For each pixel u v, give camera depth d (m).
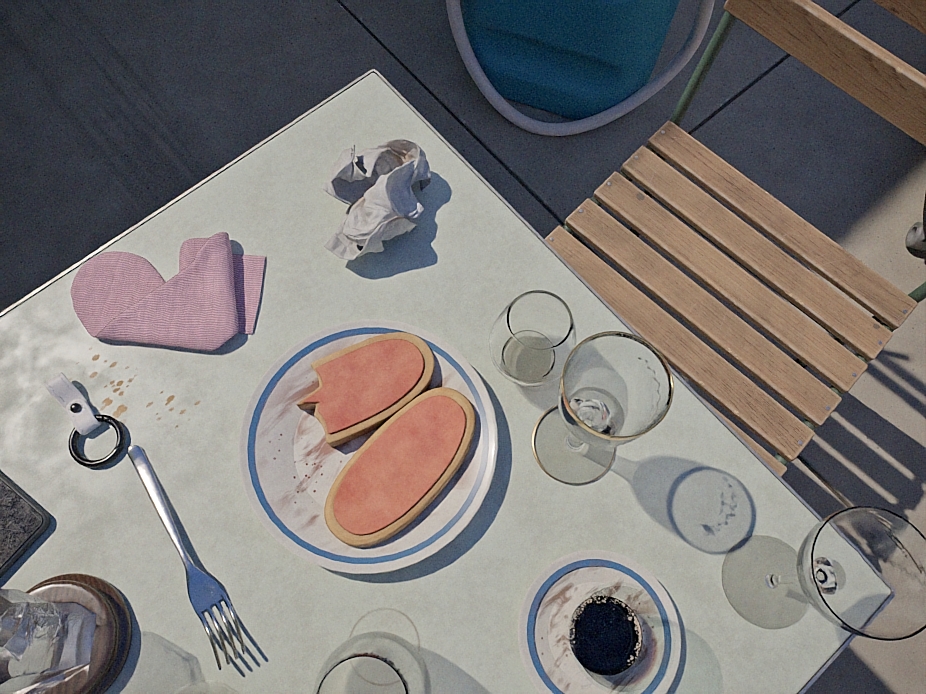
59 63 1.640
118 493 0.598
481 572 0.583
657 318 0.980
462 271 0.670
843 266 1.019
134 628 0.564
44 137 1.576
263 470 0.591
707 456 0.617
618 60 1.427
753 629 0.573
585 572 0.577
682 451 0.618
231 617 0.566
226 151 1.575
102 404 0.622
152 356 0.637
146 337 0.629
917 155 1.605
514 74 1.549
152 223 0.680
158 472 0.604
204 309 0.636
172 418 0.619
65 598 0.550
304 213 0.686
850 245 1.529
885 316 0.996
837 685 1.249
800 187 1.573
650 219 1.034
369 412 0.598
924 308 1.484
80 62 1.643
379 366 0.610
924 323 1.473
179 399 0.625
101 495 0.597
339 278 0.665
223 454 0.610
